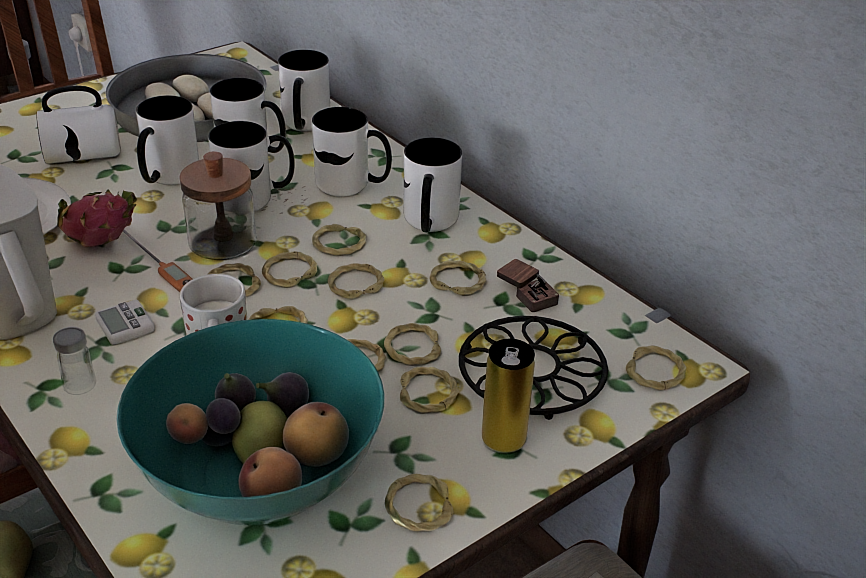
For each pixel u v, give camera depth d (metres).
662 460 1.432
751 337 1.401
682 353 1.370
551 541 1.985
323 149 1.613
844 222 1.222
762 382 1.414
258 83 1.719
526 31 1.540
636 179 1.467
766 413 1.428
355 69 1.952
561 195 1.608
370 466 1.194
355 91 1.980
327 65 1.790
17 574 1.356
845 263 1.241
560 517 1.936
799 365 1.352
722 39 1.267
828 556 1.432
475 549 1.103
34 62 3.508
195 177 1.475
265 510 1.028
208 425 1.154
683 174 1.394
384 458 1.204
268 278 1.469
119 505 1.139
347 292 1.442
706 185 1.369
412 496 1.159
